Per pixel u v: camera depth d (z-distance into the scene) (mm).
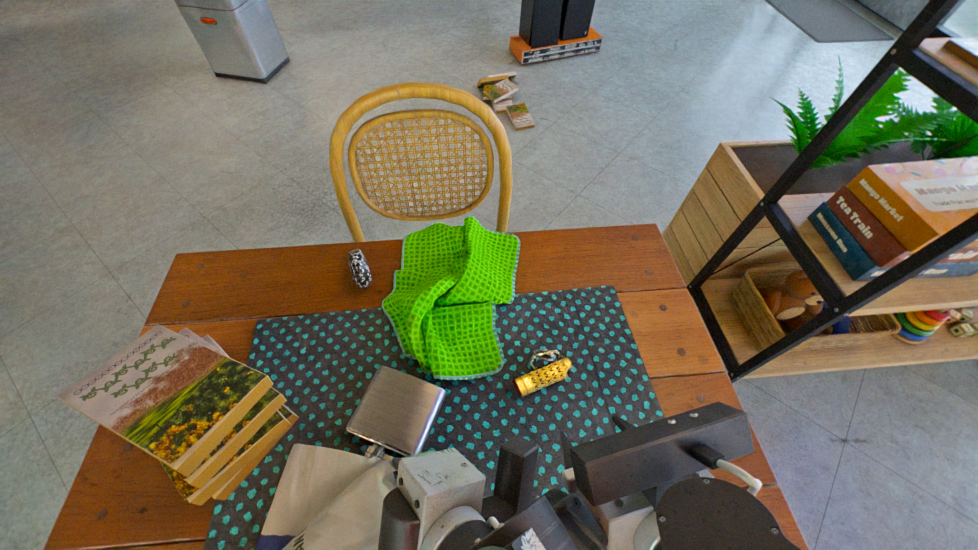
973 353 1138
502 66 2398
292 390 478
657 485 249
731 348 1150
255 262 596
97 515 405
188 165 1868
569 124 2053
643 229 634
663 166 1860
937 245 618
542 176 1819
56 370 1277
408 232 1621
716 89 2249
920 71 624
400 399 444
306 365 497
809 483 1086
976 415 1191
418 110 704
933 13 602
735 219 1129
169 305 552
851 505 1055
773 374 1112
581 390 478
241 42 2091
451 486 296
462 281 515
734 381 1136
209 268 589
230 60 2202
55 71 2378
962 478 1091
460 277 517
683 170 1843
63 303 1425
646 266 591
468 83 2286
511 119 2045
